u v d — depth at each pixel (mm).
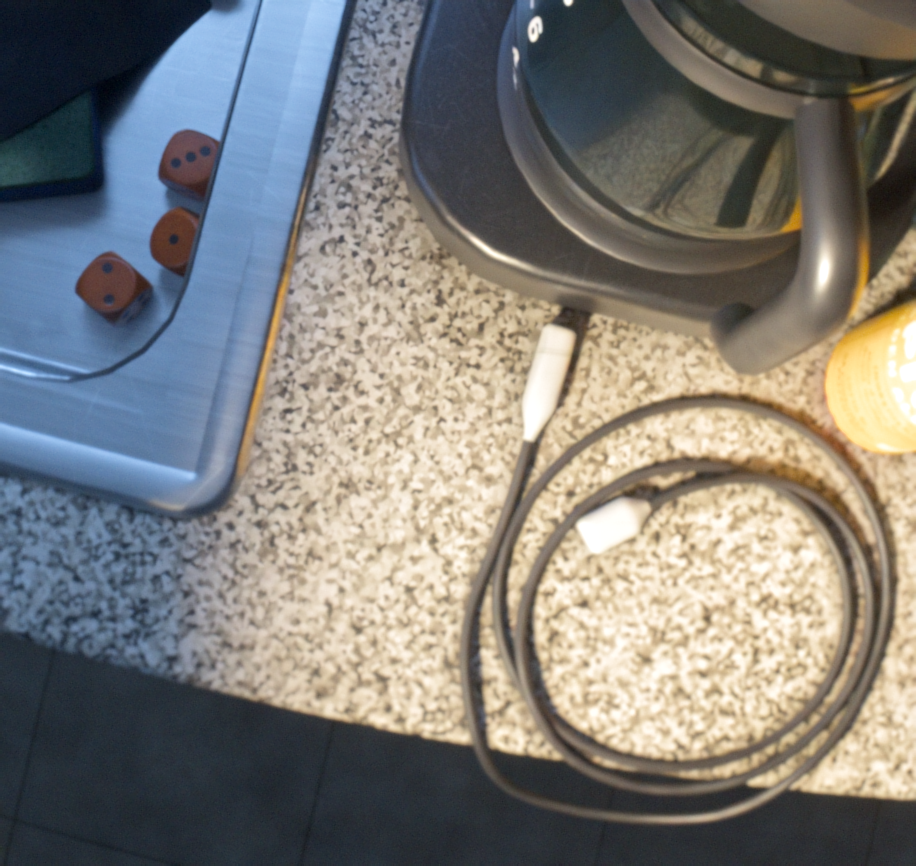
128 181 678
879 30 230
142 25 705
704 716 418
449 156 449
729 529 443
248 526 446
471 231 441
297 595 437
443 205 444
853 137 303
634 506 435
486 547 443
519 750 417
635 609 433
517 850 1169
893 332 401
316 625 433
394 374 466
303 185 488
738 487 449
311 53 506
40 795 1189
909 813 1167
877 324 426
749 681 422
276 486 451
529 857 1166
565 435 457
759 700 420
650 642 429
